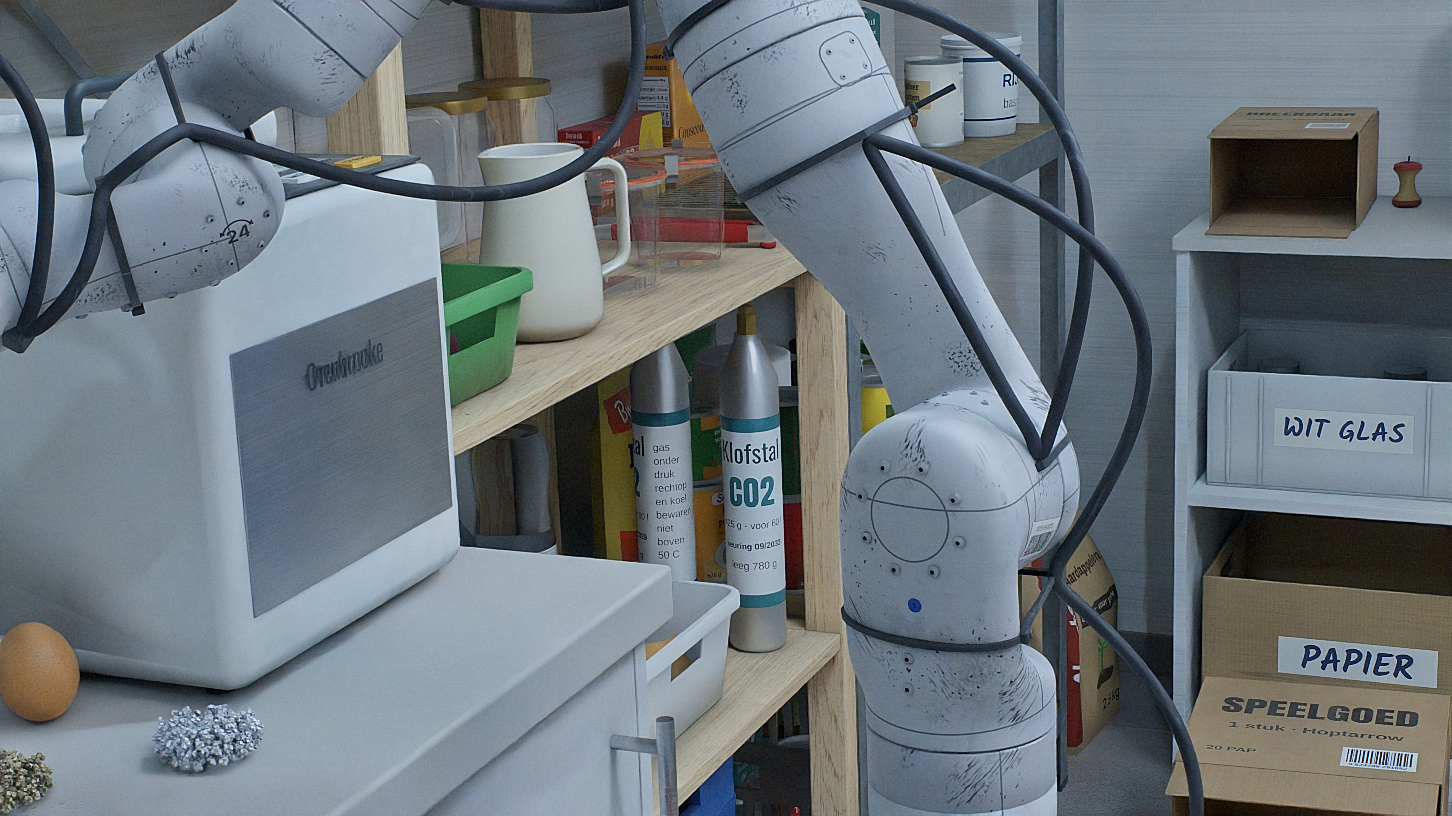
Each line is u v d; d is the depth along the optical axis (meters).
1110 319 3.696
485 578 1.504
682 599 2.283
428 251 1.444
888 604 1.083
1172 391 3.685
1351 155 3.429
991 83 3.032
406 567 1.442
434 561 1.475
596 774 1.480
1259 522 3.635
